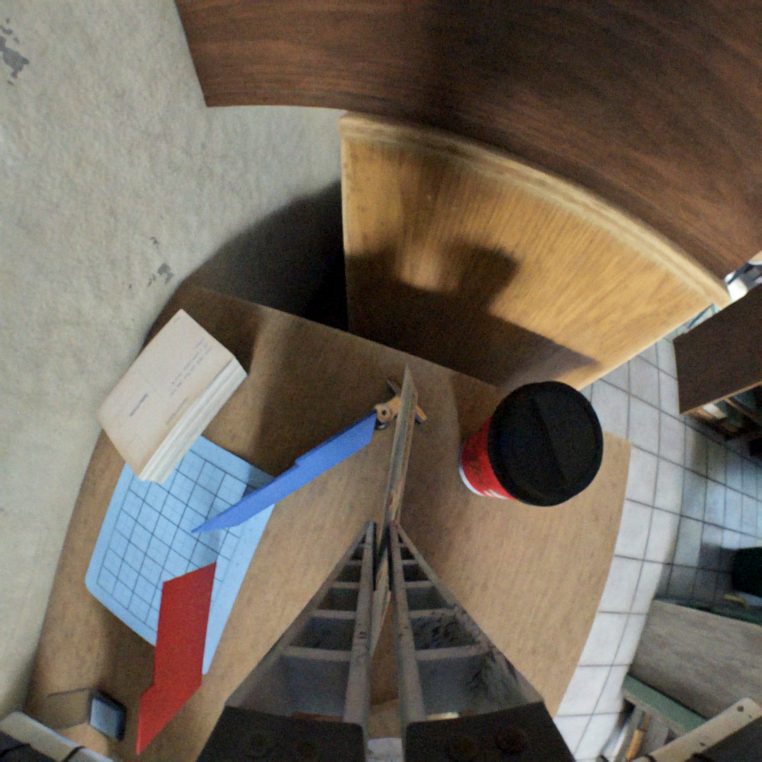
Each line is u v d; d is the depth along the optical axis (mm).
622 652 897
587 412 185
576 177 202
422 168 248
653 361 1463
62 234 154
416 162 244
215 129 258
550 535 269
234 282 461
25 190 107
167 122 195
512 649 225
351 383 309
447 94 179
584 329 358
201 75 185
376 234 352
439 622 60
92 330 224
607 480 291
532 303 361
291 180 478
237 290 480
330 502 269
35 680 141
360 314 536
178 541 238
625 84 114
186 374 250
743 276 2143
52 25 62
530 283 333
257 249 485
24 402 160
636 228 198
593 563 258
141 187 212
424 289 419
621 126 142
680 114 109
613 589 1019
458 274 368
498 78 152
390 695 204
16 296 132
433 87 176
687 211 167
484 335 464
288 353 315
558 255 279
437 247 339
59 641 169
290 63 174
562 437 178
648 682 726
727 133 99
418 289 423
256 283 531
